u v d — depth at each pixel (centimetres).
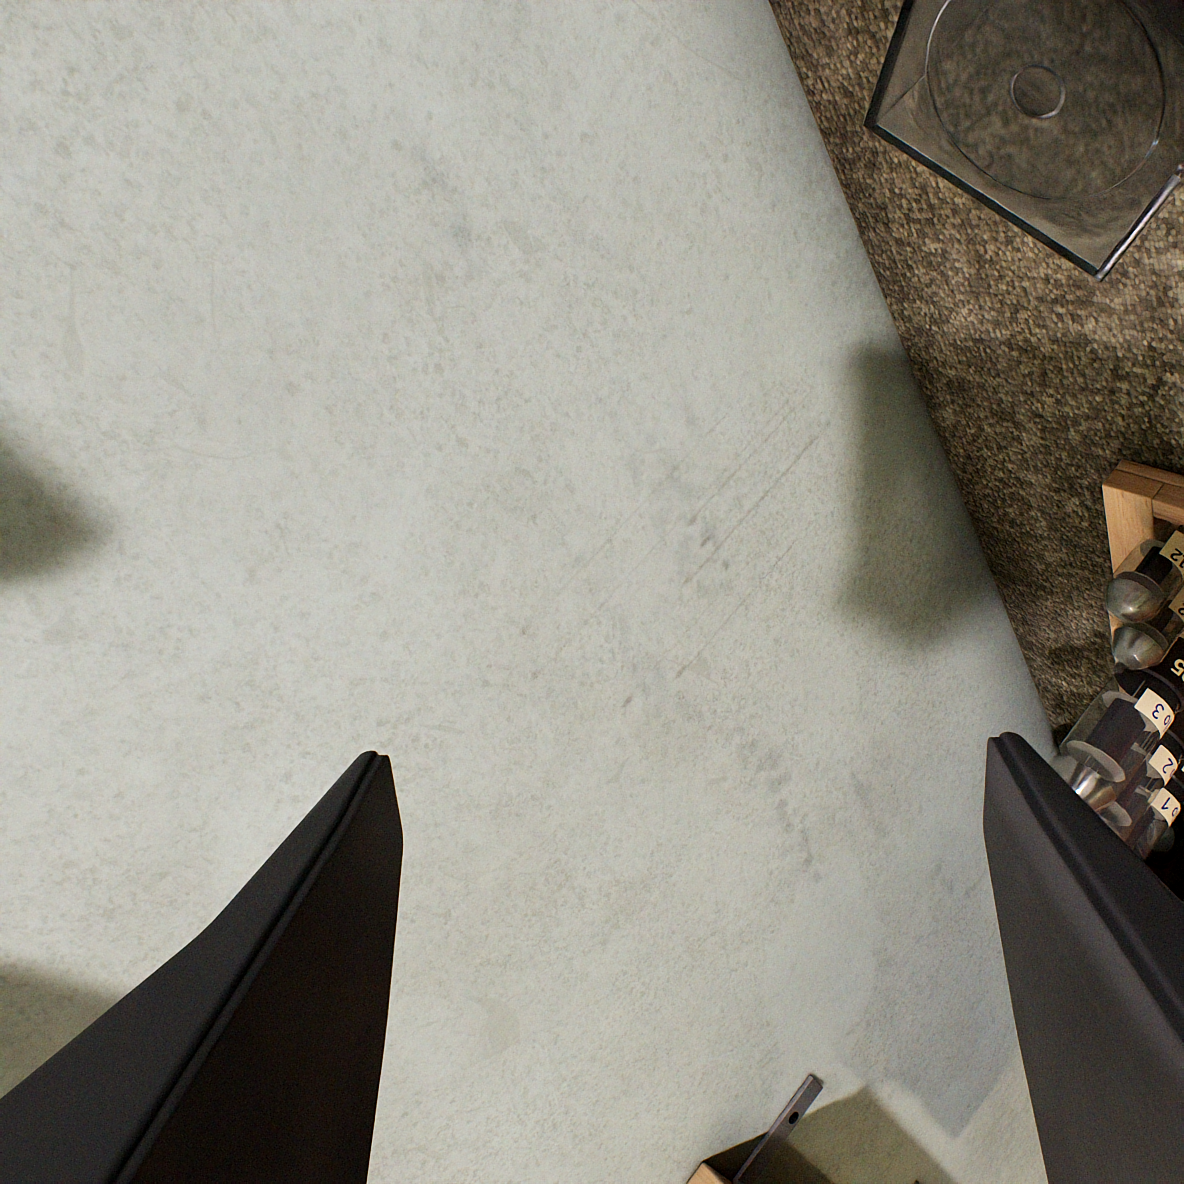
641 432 40.4
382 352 33.3
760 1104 59.5
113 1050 7.0
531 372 36.7
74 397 28.4
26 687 29.8
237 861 35.4
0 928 31.3
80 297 27.8
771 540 46.6
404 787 38.6
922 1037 69.1
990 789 10.1
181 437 30.4
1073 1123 8.3
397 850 10.8
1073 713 62.9
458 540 36.9
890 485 50.5
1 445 27.7
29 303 27.2
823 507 48.0
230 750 34.1
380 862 10.3
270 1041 7.9
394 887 10.7
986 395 45.9
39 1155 6.3
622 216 37.1
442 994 42.6
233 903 8.4
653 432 40.8
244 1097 7.5
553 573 39.8
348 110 30.5
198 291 29.5
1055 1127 8.8
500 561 38.2
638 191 37.2
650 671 44.4
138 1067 6.9
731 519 44.7
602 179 36.2
